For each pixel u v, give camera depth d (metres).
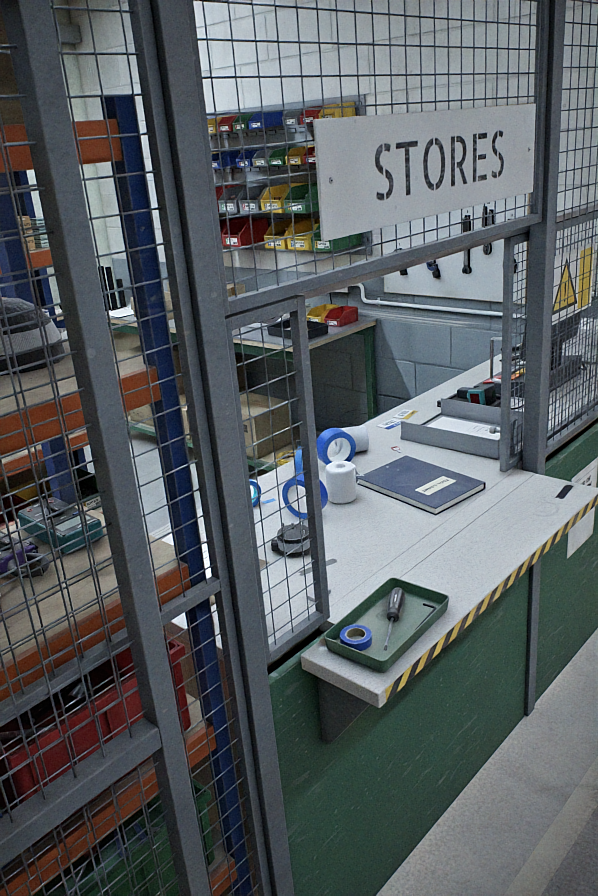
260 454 4.436
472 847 2.147
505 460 2.194
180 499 1.300
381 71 3.726
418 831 2.153
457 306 3.883
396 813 2.030
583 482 2.567
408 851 2.130
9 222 1.397
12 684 1.128
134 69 4.875
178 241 1.134
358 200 1.406
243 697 1.458
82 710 1.269
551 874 2.052
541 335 2.089
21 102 0.885
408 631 1.568
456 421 2.633
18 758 1.190
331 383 4.648
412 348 4.159
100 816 1.311
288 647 1.533
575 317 2.917
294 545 1.867
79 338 0.973
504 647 2.350
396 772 1.983
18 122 1.086
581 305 2.293
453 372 4.033
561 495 2.077
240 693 1.449
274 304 1.311
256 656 1.441
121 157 1.089
